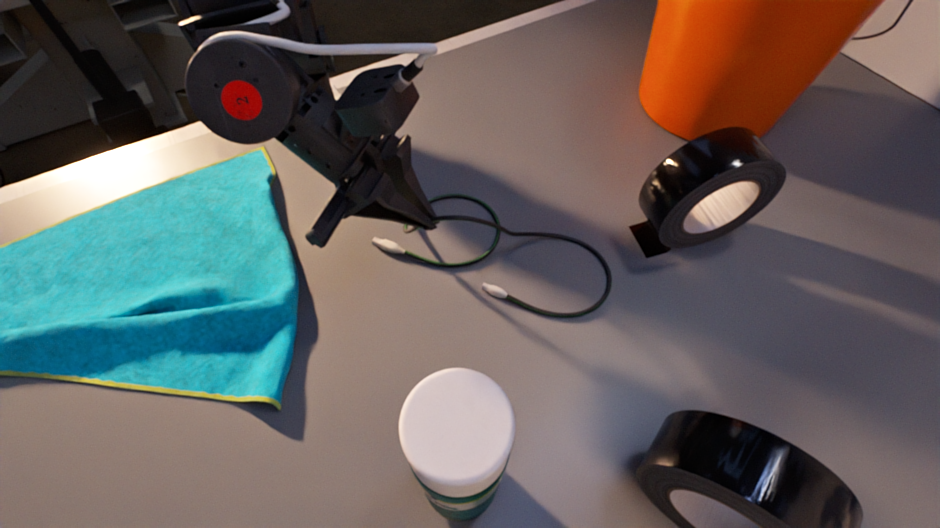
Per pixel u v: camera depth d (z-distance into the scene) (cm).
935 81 65.3
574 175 59.0
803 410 43.2
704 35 50.7
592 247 52.4
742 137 44.1
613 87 68.5
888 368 45.4
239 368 44.8
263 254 51.8
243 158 59.9
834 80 69.7
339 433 41.8
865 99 67.4
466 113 65.2
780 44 47.7
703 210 52.2
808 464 28.4
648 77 62.0
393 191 40.5
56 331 44.4
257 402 43.3
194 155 60.5
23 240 52.8
